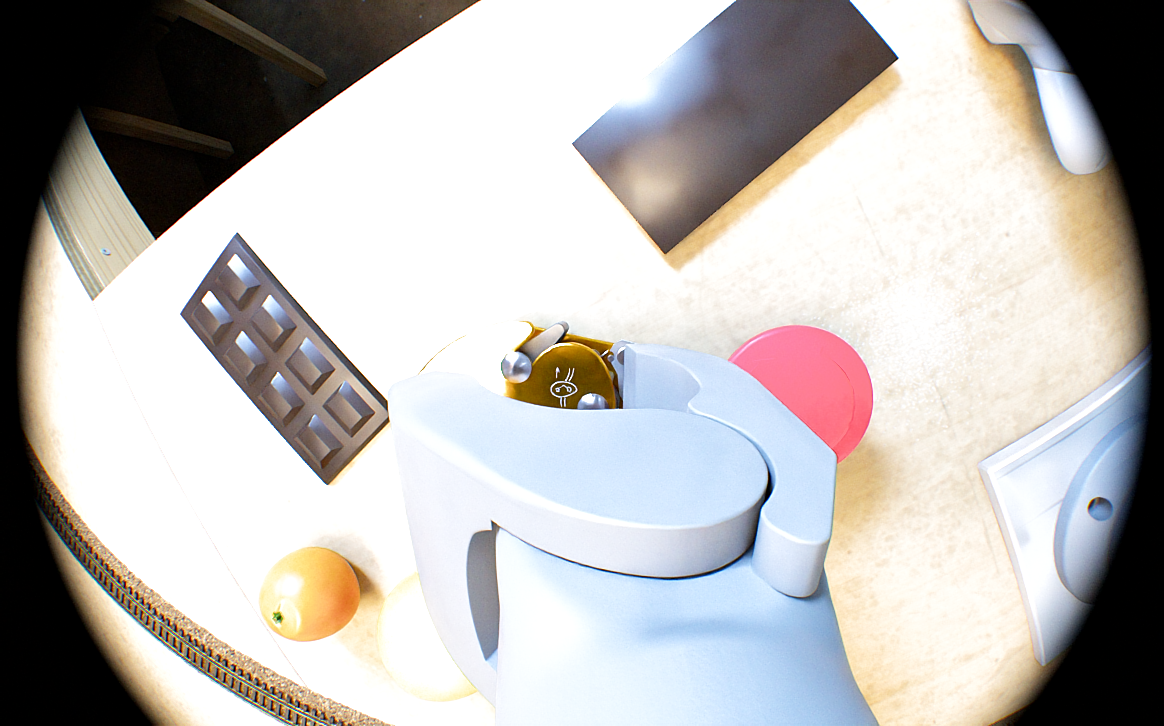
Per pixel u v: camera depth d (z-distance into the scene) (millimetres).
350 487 261
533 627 76
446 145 226
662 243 214
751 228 216
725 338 225
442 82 222
